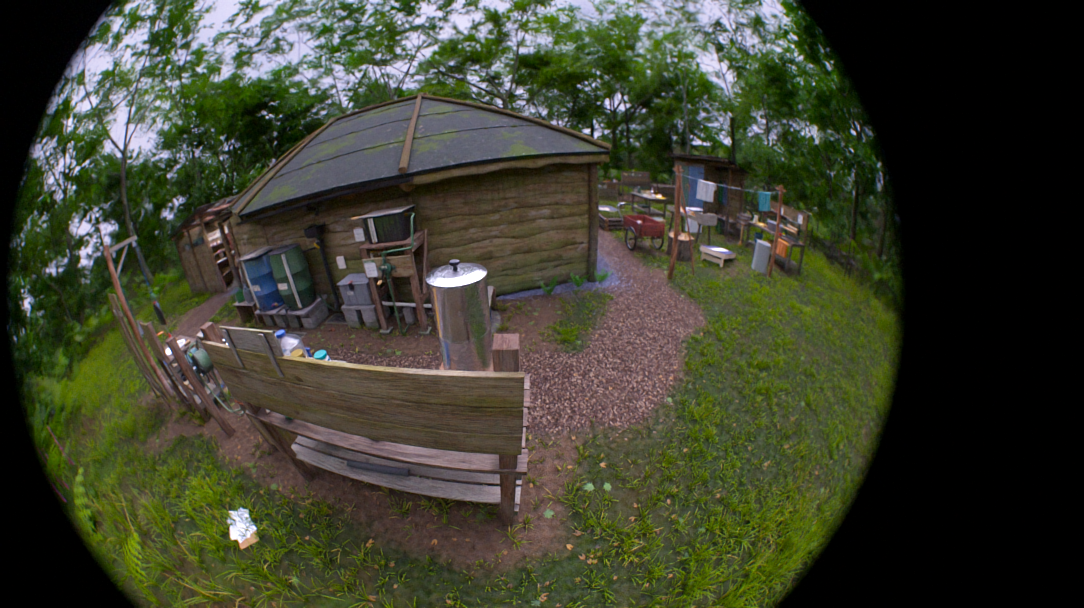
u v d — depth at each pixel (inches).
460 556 44.91
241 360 39.87
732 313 102.21
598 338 111.89
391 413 35.01
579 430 73.33
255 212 136.34
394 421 35.77
